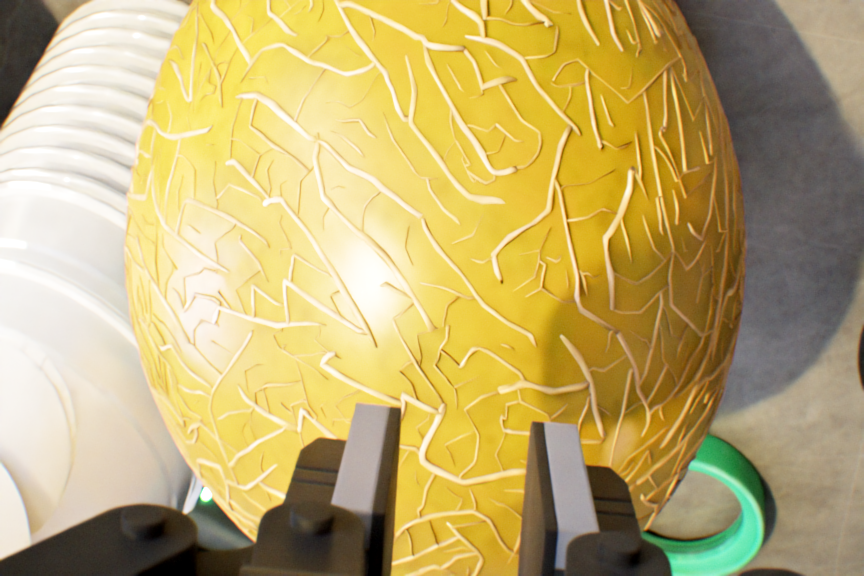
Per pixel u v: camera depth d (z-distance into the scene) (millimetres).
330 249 233
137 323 281
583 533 142
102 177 420
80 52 354
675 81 254
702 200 250
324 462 166
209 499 490
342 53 239
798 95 337
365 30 240
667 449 252
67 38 364
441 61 235
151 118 275
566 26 243
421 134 230
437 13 239
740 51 334
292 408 241
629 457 244
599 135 237
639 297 236
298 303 236
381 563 144
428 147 230
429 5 240
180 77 265
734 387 409
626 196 236
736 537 440
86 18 367
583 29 245
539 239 229
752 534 435
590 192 233
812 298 379
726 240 257
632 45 249
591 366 233
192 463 282
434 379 230
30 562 120
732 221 262
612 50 245
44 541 125
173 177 260
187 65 265
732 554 444
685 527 458
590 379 233
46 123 339
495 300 227
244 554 139
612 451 241
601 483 167
